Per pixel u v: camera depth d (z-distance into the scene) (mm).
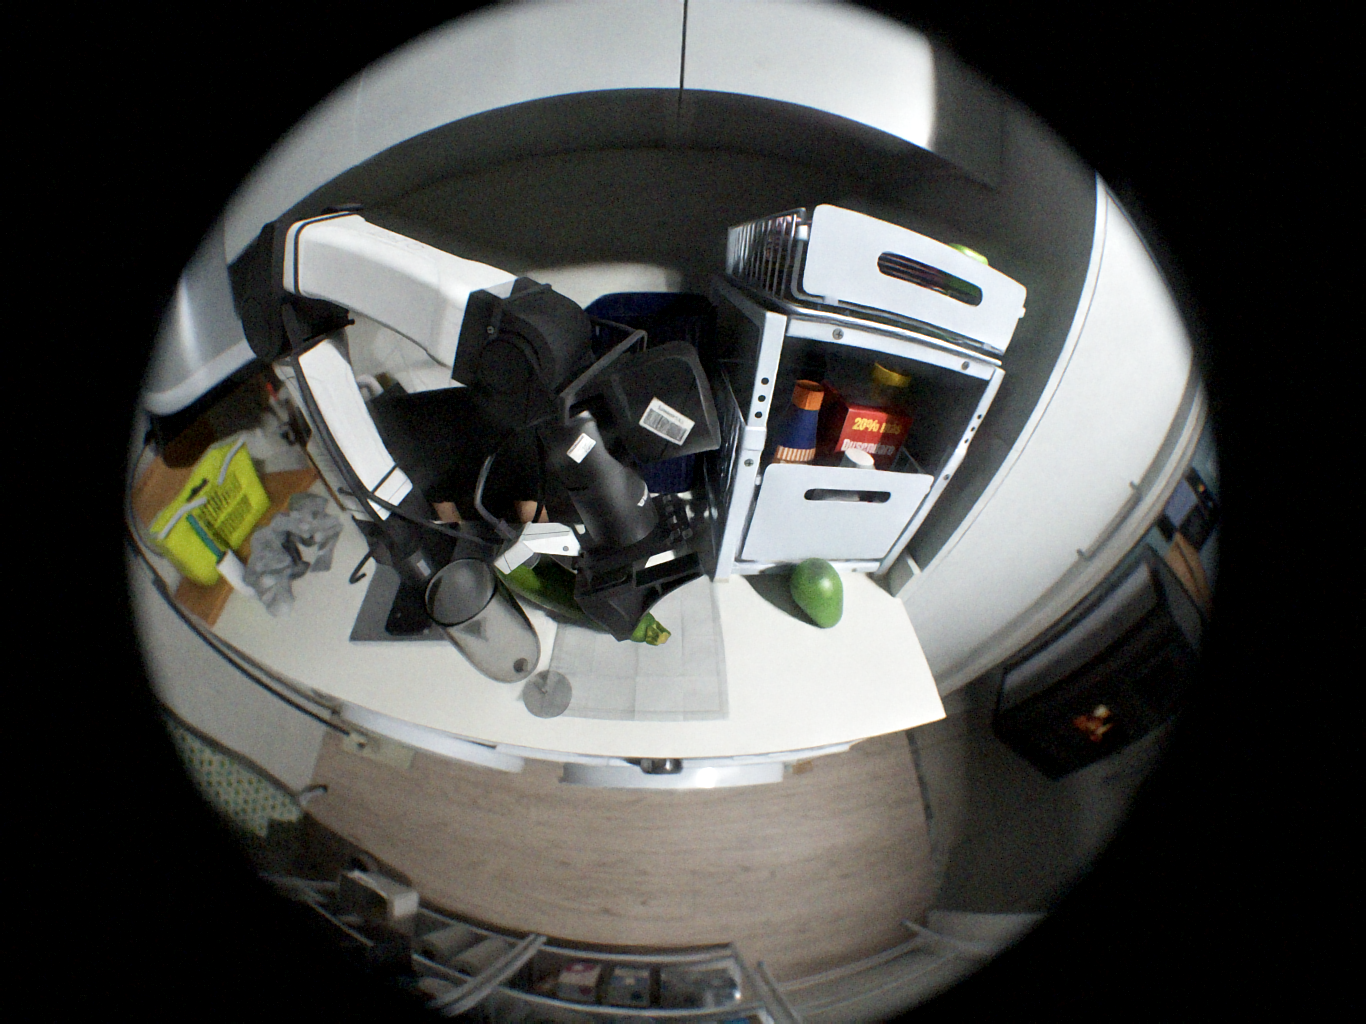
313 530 435
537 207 433
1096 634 628
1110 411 194
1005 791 749
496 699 324
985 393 247
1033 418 223
